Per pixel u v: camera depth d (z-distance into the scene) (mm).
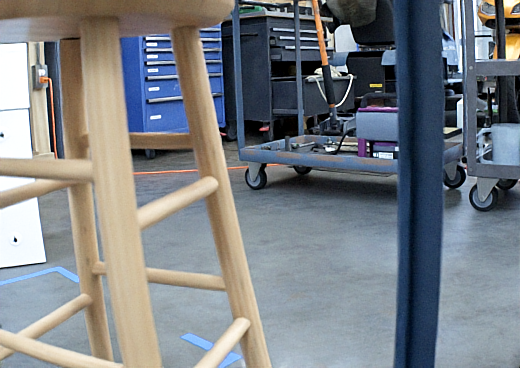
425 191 469
